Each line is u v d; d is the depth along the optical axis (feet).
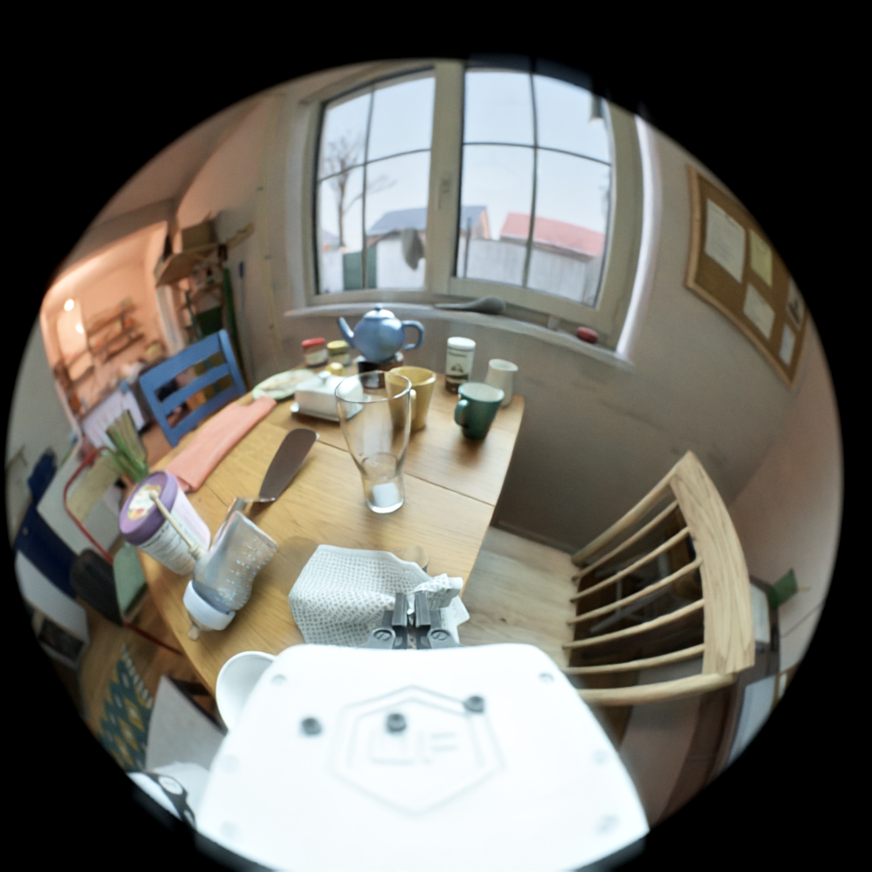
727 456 1.224
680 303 0.856
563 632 1.418
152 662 1.326
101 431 3.437
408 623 0.433
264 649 0.574
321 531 0.943
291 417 1.565
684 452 1.608
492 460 1.296
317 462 1.236
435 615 0.416
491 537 2.049
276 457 1.174
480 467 1.252
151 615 1.903
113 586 1.391
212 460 1.143
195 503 0.973
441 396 1.803
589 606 2.808
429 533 0.965
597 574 3.124
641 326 1.256
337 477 1.164
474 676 0.185
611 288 1.238
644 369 1.459
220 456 1.197
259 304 2.774
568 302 1.544
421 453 1.312
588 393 1.923
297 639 0.626
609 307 1.367
